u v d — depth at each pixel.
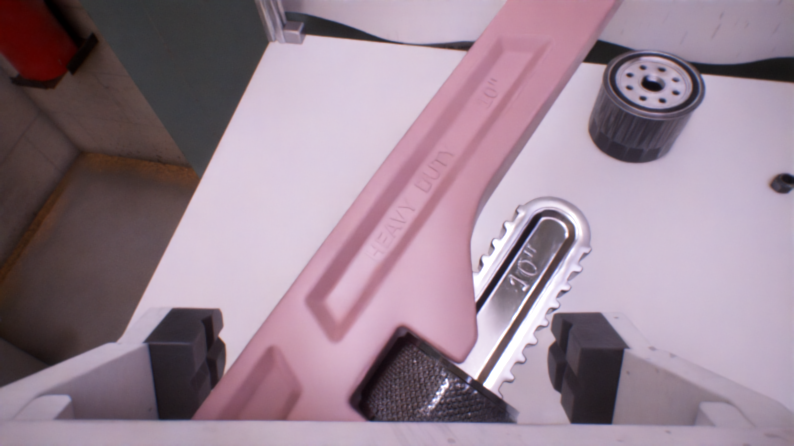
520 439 0.063
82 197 1.628
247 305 0.412
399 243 0.111
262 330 0.105
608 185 0.449
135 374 0.096
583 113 0.493
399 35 0.554
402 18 0.534
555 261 0.107
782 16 0.468
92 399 0.089
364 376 0.101
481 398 0.093
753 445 0.062
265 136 0.504
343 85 0.533
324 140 0.497
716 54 0.505
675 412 0.091
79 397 0.087
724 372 0.362
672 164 0.456
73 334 1.389
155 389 0.101
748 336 0.374
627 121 0.419
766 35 0.485
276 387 0.105
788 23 0.477
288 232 0.445
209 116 0.818
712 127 0.474
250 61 0.723
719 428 0.066
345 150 0.488
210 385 0.108
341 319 0.108
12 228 1.524
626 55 0.439
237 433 0.063
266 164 0.486
